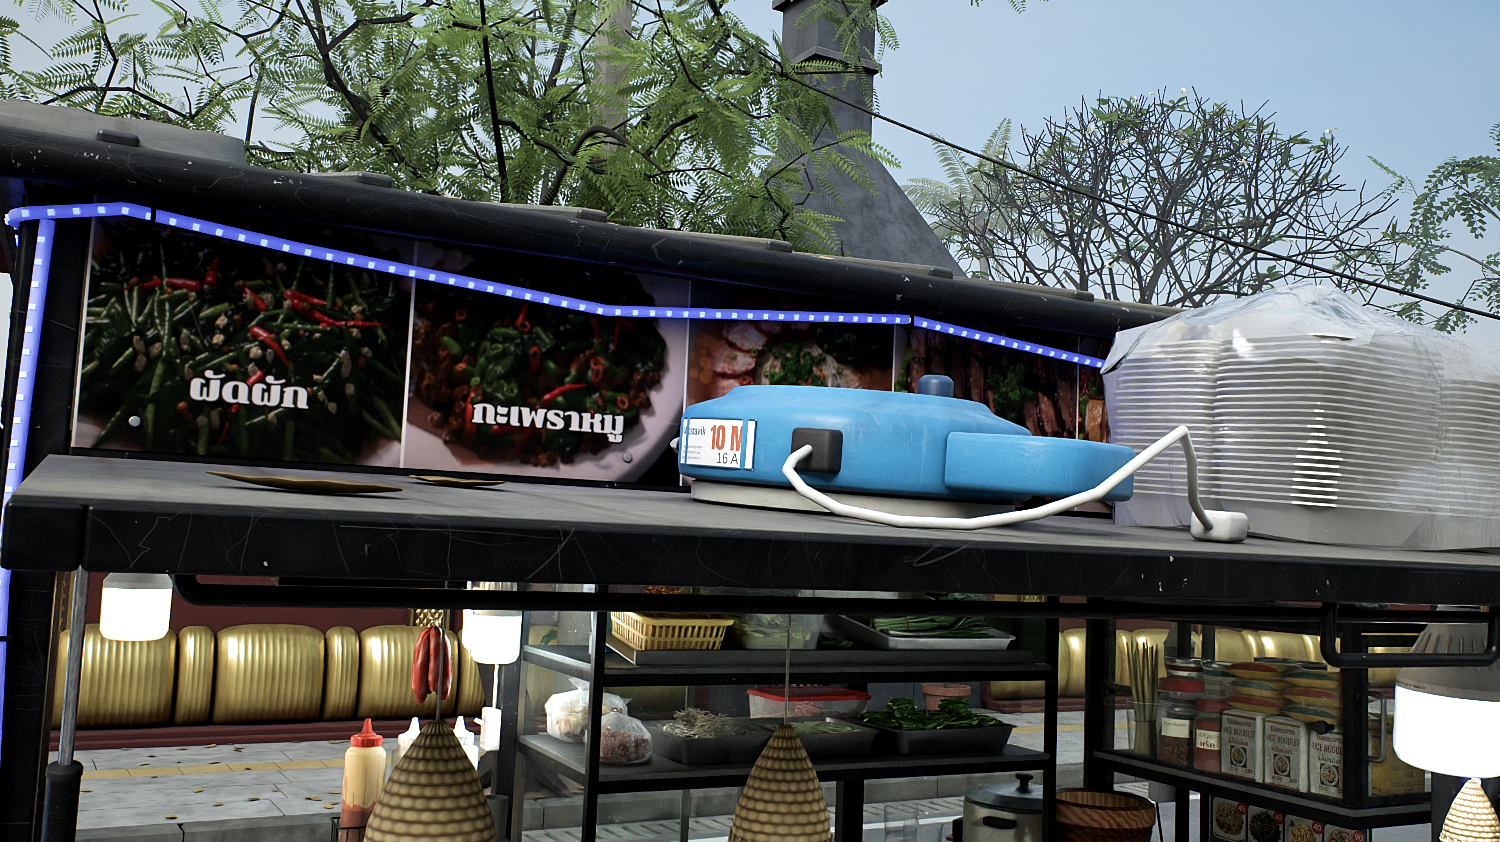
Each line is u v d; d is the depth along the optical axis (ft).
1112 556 2.473
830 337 4.358
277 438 3.515
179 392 3.409
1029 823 9.699
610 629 8.679
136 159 3.164
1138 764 8.573
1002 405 4.680
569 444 3.903
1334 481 3.549
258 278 3.518
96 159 3.119
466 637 8.605
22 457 3.206
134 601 7.575
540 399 3.869
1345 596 2.778
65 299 3.300
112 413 3.332
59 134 3.113
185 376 3.418
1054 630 9.242
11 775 3.179
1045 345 4.791
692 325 4.120
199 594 1.892
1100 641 8.975
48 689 7.677
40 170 3.080
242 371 3.484
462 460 3.748
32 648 3.217
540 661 8.686
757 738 8.227
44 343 3.271
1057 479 2.804
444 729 2.683
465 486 3.138
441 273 3.718
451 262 3.769
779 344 4.264
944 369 4.570
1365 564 2.810
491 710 8.868
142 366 3.371
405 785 2.610
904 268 4.449
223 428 3.453
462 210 3.536
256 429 3.492
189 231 3.445
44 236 3.254
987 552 2.336
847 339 4.389
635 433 4.005
